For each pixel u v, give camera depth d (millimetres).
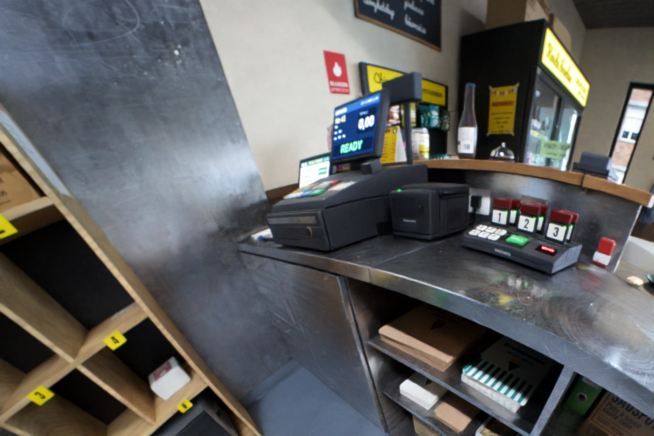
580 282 437
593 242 540
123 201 408
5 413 260
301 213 464
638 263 1106
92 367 450
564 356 324
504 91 886
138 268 563
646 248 1039
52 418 418
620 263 579
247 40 342
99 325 512
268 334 1280
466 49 763
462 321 733
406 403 910
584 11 892
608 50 1150
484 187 597
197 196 589
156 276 635
